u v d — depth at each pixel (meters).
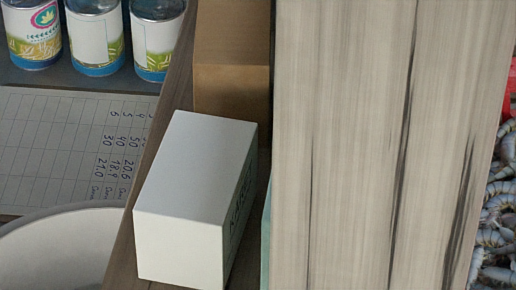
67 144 1.447
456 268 0.551
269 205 0.772
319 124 0.503
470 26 0.457
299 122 0.504
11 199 1.382
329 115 0.498
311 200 0.535
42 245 1.272
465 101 0.482
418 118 0.492
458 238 0.537
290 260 0.564
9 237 1.253
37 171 1.414
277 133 0.511
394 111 0.492
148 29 1.477
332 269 0.564
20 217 1.270
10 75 1.545
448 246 0.542
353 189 0.526
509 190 1.595
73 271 1.289
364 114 0.495
